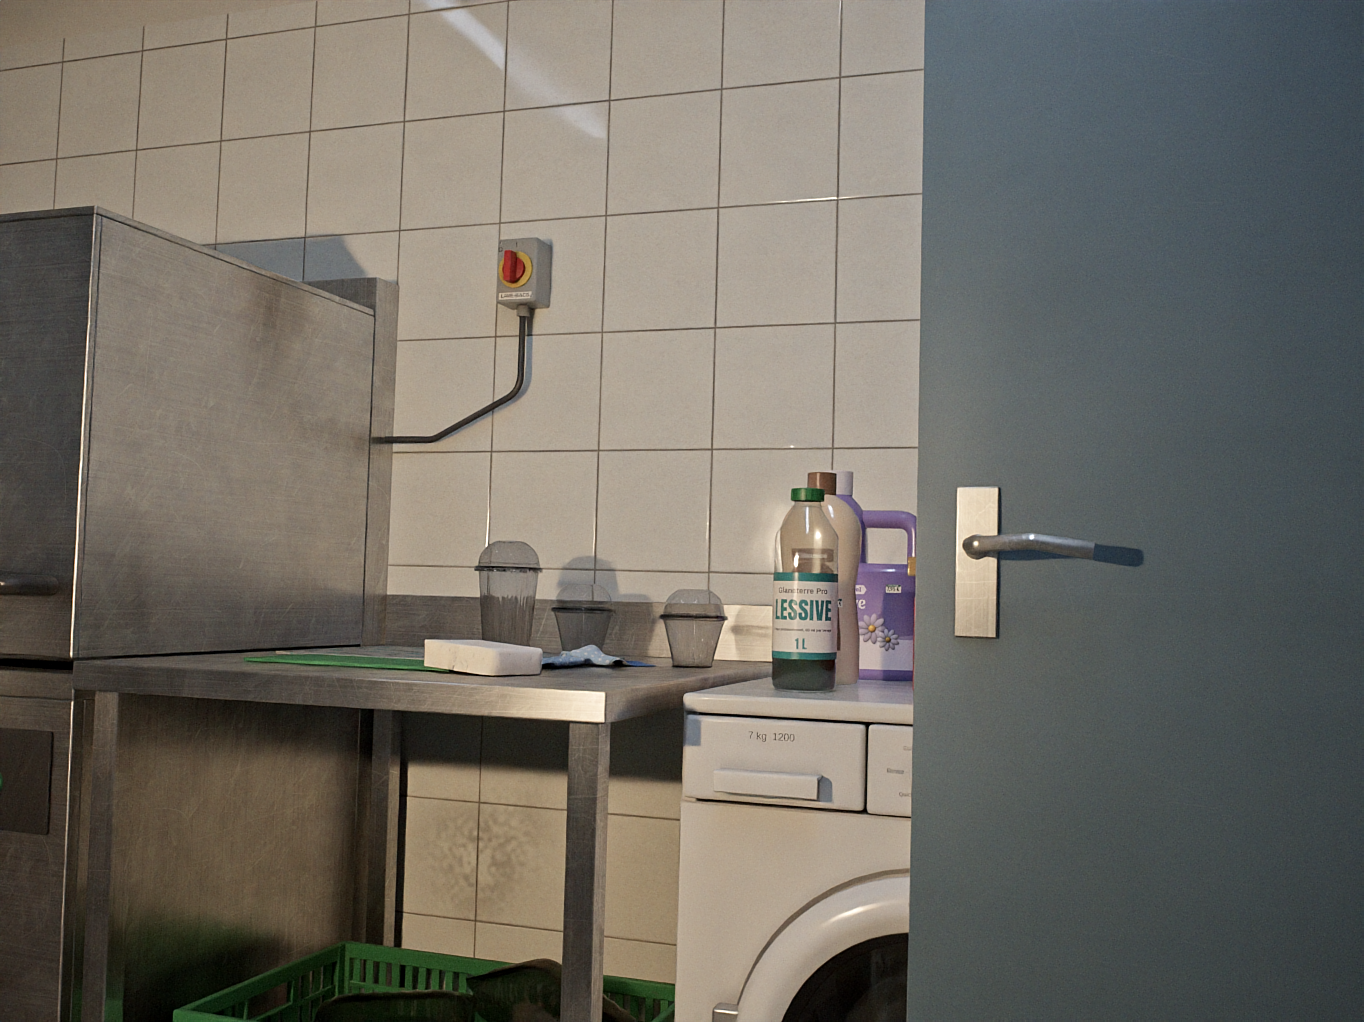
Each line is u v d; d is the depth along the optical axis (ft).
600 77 7.532
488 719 7.513
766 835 5.014
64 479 5.552
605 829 4.839
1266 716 4.050
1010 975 4.271
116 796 5.466
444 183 7.817
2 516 5.649
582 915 4.749
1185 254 4.216
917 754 4.422
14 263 5.714
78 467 5.532
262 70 8.291
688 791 5.110
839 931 4.746
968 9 4.513
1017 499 4.357
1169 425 4.202
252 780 6.607
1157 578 4.187
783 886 4.981
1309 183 4.098
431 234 7.824
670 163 7.361
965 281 4.461
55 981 5.437
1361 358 4.016
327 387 7.190
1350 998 3.920
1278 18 4.158
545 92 7.639
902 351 6.879
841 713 4.944
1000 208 4.434
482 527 7.599
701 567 7.160
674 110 7.373
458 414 7.693
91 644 5.587
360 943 6.926
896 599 6.223
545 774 7.380
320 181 8.099
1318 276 4.073
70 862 5.480
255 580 6.621
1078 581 4.272
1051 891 4.243
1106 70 4.337
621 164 7.457
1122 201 4.295
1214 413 4.157
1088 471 4.282
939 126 4.524
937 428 4.464
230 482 6.434
